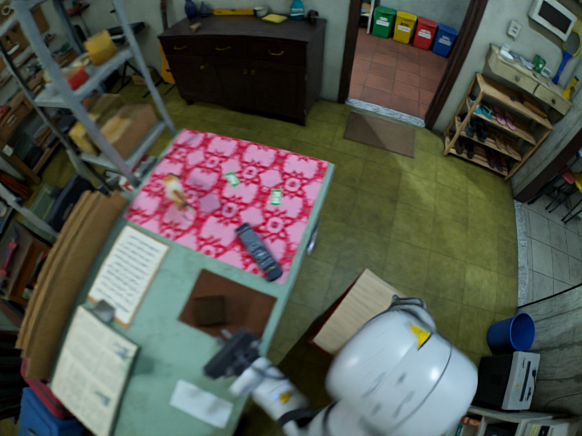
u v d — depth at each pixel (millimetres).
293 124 2122
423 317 299
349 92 2341
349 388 152
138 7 1764
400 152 1967
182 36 1562
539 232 1605
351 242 1622
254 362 431
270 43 1468
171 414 550
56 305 595
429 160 1936
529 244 1562
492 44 1186
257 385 429
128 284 726
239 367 471
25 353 451
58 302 604
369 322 190
